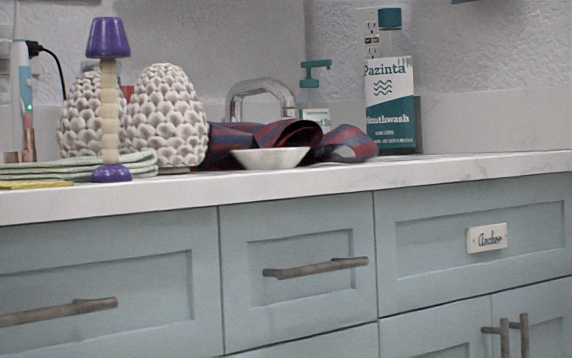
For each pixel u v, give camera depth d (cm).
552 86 215.7
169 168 159.3
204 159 172.9
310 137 176.7
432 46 229.5
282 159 163.8
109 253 135.0
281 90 212.6
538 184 203.0
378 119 227.0
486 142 221.4
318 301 161.1
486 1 222.5
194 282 144.5
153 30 216.5
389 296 172.5
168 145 157.1
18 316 121.6
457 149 225.0
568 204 210.3
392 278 173.1
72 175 138.1
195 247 144.7
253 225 152.1
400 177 170.9
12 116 181.8
